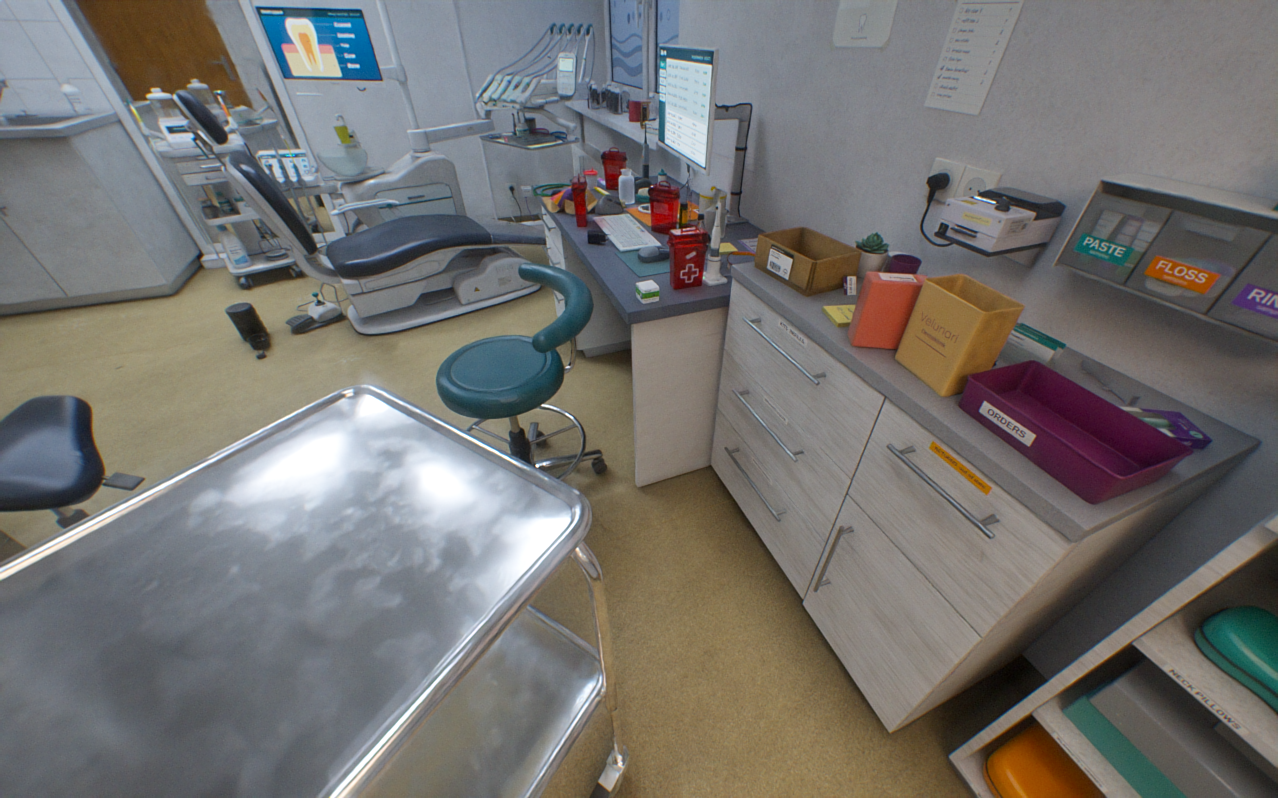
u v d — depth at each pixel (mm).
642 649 1270
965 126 1010
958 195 1050
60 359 2302
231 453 589
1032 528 644
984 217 848
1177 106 715
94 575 459
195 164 2548
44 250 2506
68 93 2495
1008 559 688
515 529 512
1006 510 673
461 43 3108
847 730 1131
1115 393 795
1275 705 572
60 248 2526
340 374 2249
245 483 555
